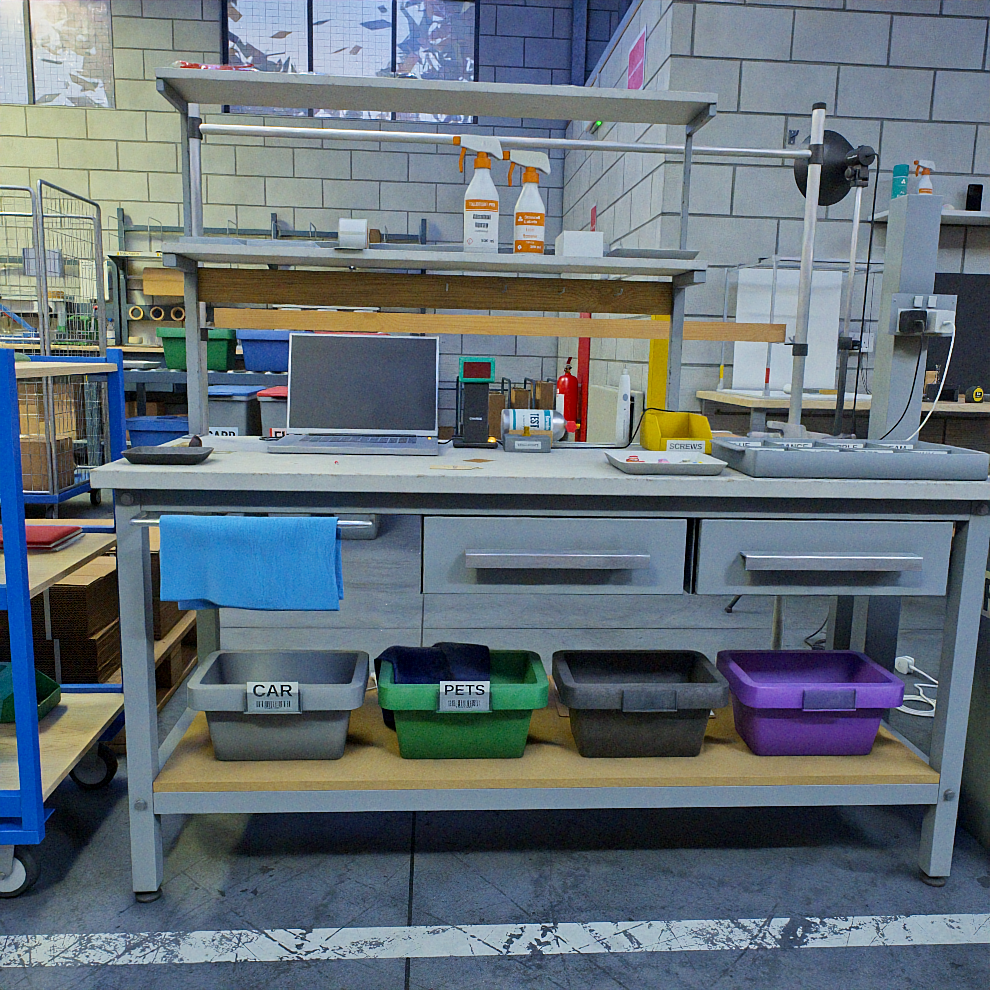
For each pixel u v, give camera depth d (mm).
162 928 1452
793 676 1755
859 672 1732
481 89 1663
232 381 4716
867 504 1489
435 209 7143
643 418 1850
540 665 1650
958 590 1536
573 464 1569
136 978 1336
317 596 1368
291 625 3035
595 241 1745
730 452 1564
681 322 1909
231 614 3142
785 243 4107
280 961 1381
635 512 1464
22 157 6862
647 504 1463
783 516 1483
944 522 1505
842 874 1651
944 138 4077
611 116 1813
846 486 1450
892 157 4075
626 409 1860
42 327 4324
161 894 1537
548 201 7193
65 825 1752
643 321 2174
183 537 1340
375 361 1849
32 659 1422
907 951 1441
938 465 1471
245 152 6968
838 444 1687
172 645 2400
